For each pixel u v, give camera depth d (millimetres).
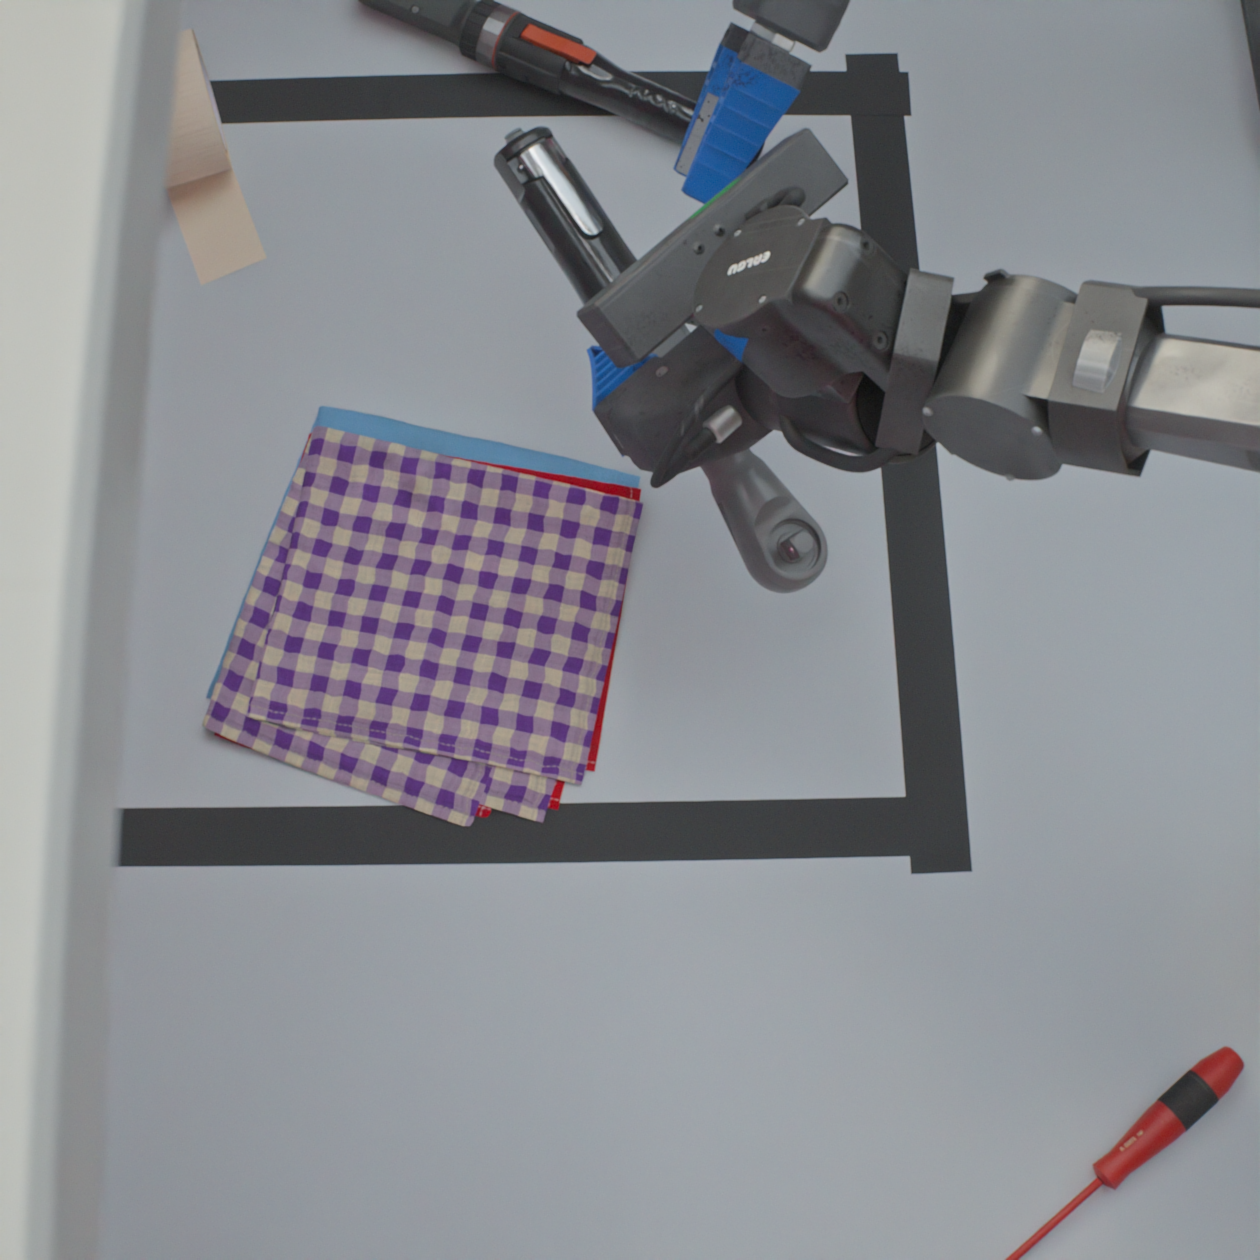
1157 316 772
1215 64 1222
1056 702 1093
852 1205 1011
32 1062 147
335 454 1118
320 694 1085
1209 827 1071
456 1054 1037
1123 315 754
